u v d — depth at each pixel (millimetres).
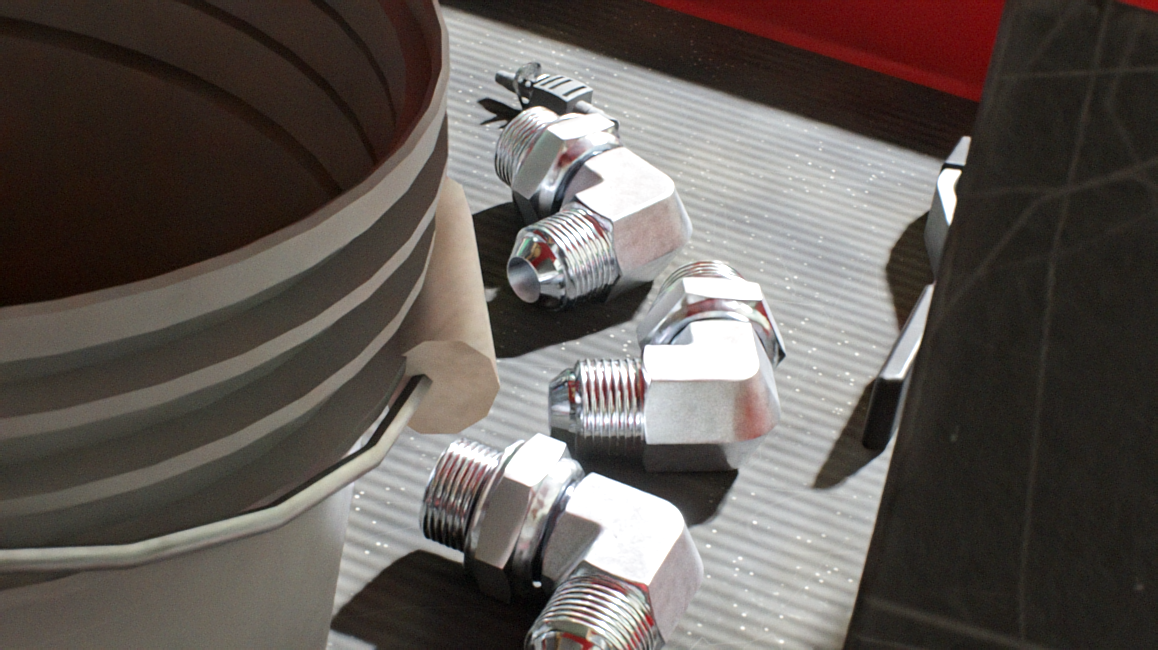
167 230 456
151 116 447
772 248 769
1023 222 101
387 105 386
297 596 376
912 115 861
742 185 801
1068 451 105
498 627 595
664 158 809
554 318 716
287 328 322
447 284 384
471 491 593
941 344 105
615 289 721
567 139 734
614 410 642
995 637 111
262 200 436
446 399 376
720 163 812
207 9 433
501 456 592
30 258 470
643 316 724
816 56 891
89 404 303
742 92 858
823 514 652
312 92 417
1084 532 107
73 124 455
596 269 708
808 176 812
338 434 351
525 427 668
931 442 108
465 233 402
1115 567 107
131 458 315
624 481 653
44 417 300
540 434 602
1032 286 102
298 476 342
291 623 378
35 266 471
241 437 325
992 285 103
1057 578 108
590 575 571
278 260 316
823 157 825
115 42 444
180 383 310
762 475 664
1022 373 104
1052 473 106
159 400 309
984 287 103
